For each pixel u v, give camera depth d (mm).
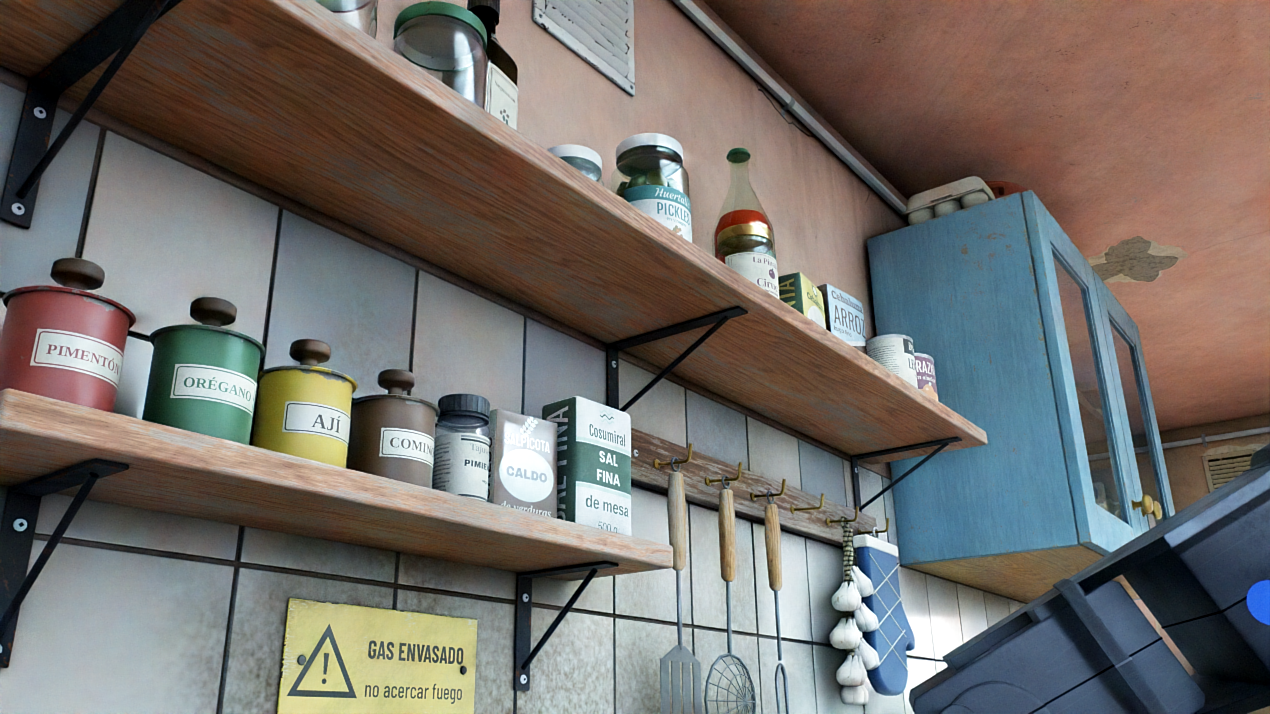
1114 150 2047
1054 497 1602
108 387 604
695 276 1012
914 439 1574
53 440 540
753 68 1675
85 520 668
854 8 1640
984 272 1777
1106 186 2181
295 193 851
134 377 717
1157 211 2288
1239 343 3067
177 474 610
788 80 1817
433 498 741
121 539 684
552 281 1019
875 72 1798
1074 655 241
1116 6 1643
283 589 774
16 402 525
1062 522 1584
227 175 826
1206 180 2162
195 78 703
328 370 727
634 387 1209
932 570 1786
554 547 854
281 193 850
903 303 1856
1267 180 2165
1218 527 221
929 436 1559
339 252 892
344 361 870
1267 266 2564
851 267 1875
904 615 1556
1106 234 2390
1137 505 1854
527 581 983
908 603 1721
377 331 907
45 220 691
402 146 785
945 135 1989
